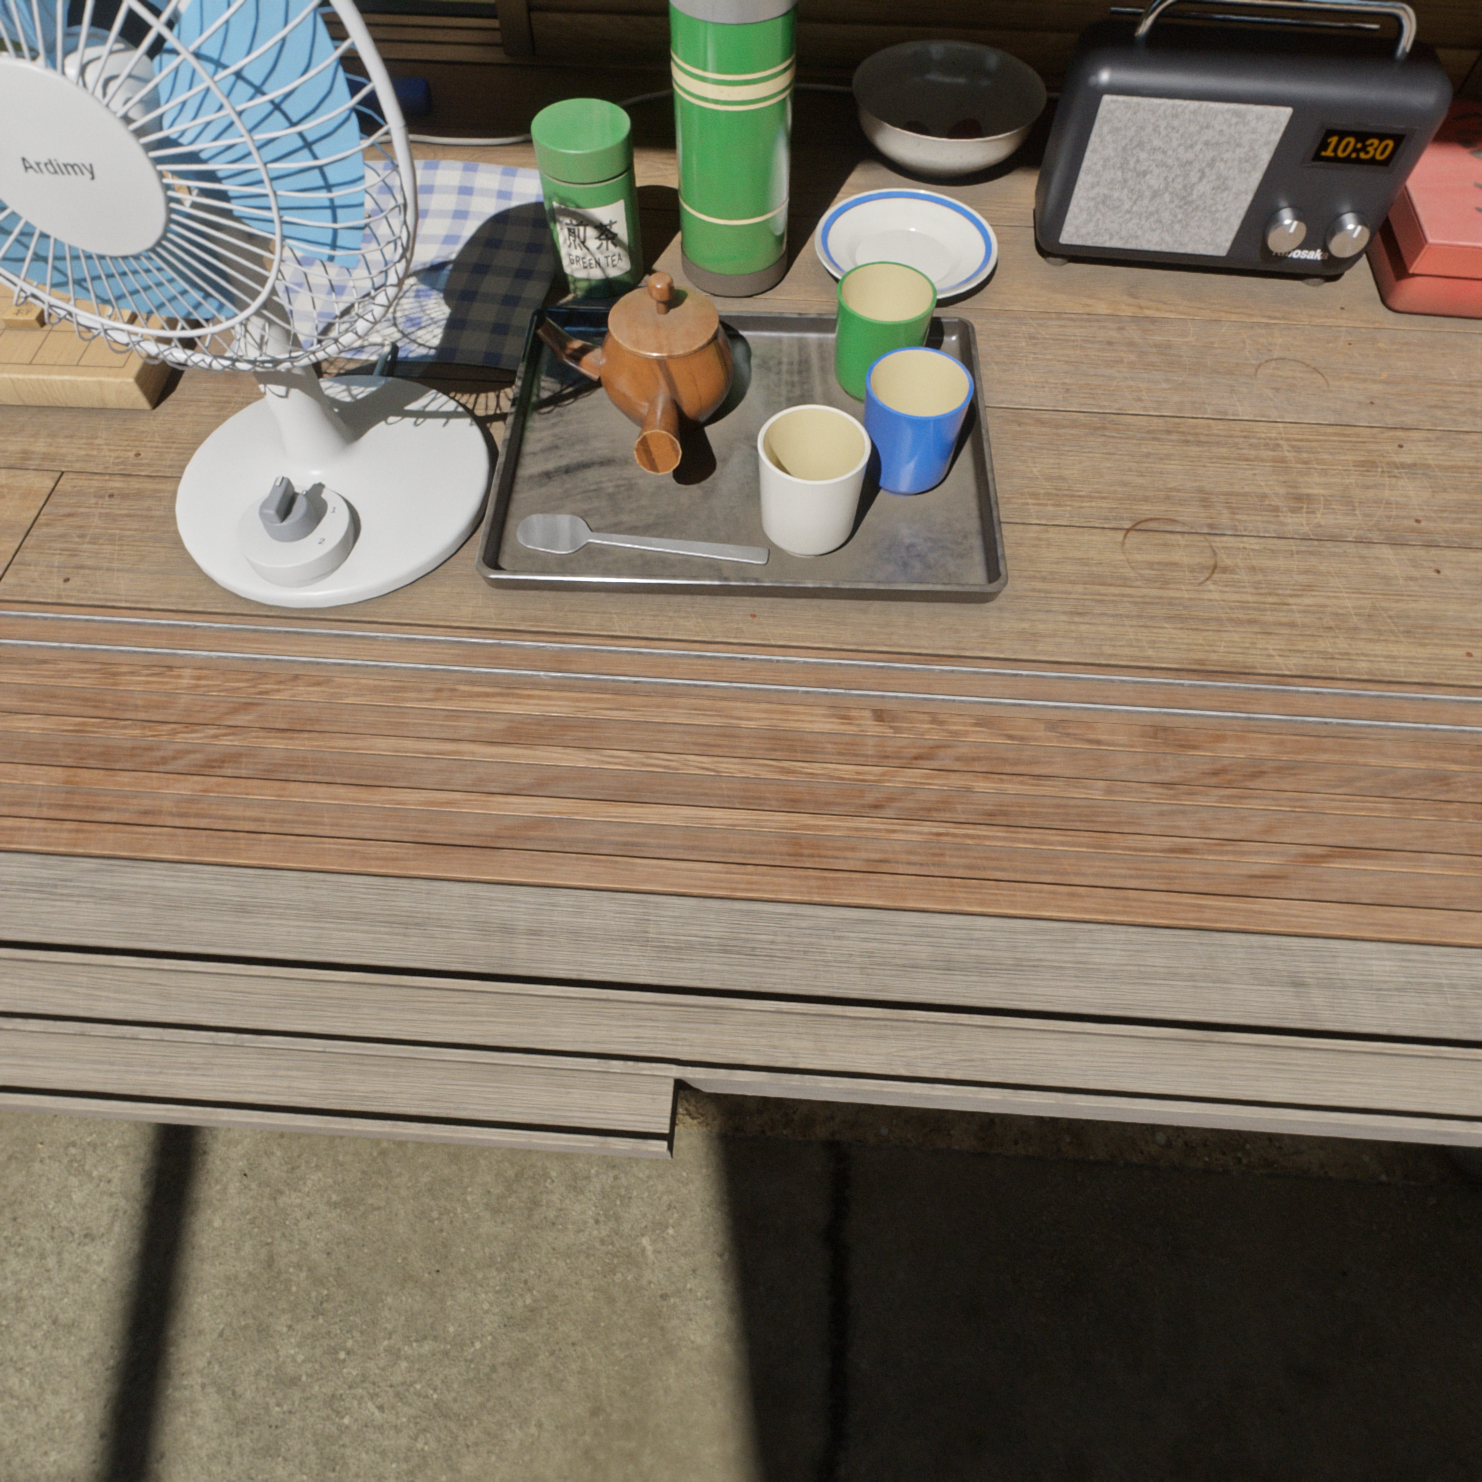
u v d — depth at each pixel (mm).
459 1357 799
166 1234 843
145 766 566
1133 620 622
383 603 624
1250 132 689
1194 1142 887
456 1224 849
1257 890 532
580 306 776
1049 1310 819
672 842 544
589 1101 474
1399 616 625
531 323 731
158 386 717
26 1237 841
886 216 819
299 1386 788
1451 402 727
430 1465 763
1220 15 693
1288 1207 860
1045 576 639
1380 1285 830
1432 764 569
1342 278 802
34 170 402
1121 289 793
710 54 631
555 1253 838
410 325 761
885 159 885
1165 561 647
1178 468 691
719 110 659
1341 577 641
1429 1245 845
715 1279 829
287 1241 841
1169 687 598
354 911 523
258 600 619
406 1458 765
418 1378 792
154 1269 830
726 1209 856
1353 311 780
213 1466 762
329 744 571
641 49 963
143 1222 848
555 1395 786
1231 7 907
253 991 500
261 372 568
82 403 708
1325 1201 862
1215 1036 486
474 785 561
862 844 544
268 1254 836
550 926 520
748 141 676
